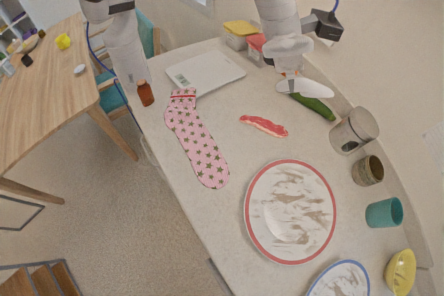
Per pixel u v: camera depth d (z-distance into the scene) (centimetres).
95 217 121.8
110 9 22.6
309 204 37.7
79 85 69.4
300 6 36.4
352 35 29.0
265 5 18.5
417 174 27.7
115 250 114.4
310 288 29.9
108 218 122.1
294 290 31.5
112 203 126.0
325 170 41.1
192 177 40.1
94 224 120.0
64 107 64.9
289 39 21.9
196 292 106.2
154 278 108.9
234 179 40.1
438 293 20.2
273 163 39.5
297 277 32.5
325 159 42.1
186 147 42.1
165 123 44.3
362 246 33.9
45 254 108.2
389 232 34.6
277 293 31.5
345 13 26.3
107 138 144.5
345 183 39.9
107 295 102.1
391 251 32.5
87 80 70.3
